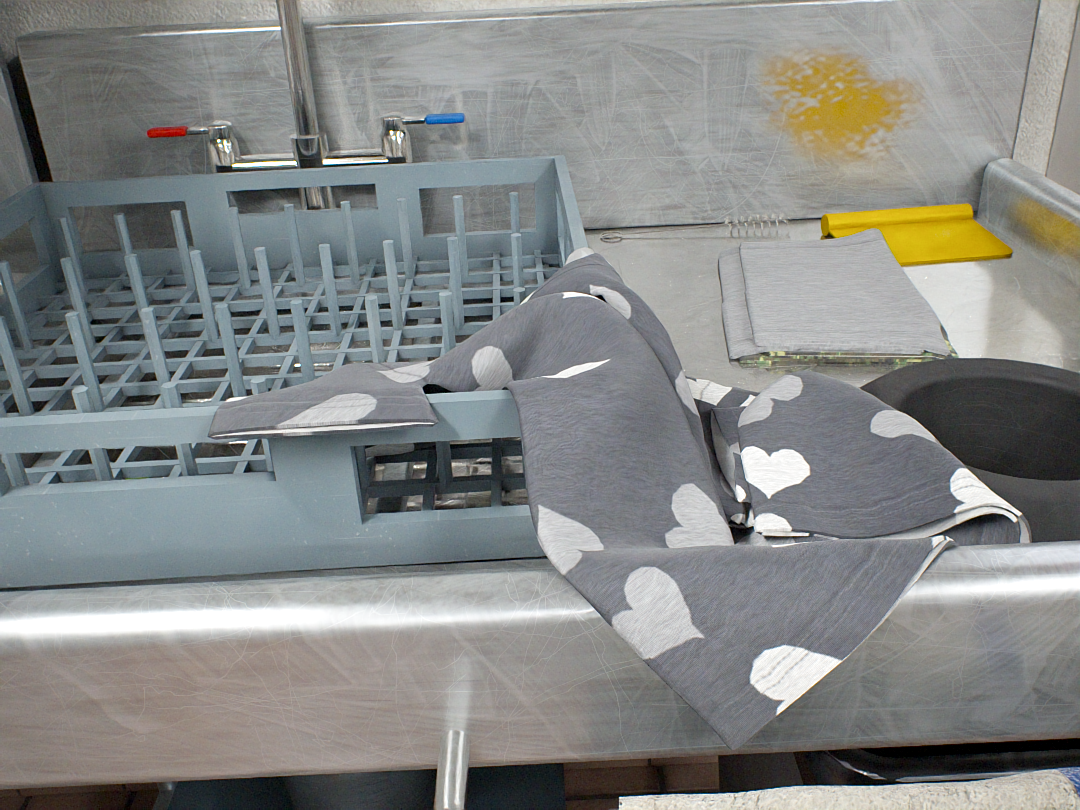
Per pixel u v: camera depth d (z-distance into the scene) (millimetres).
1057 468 653
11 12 1001
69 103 979
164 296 908
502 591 421
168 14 1005
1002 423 664
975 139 1015
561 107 991
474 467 884
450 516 525
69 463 640
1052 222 889
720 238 1009
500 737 444
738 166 1022
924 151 1019
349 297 873
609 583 416
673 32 961
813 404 594
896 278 837
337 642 417
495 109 991
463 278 911
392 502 604
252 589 428
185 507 512
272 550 527
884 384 640
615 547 451
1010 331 777
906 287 816
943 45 972
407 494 593
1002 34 968
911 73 983
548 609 416
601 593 414
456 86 979
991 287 860
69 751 442
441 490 593
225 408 485
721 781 1121
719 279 905
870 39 968
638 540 469
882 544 427
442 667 425
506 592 421
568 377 492
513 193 879
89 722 435
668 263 949
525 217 1042
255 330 814
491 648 420
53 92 974
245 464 620
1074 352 738
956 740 455
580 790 1468
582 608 416
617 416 481
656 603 411
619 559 428
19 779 450
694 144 1011
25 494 506
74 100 978
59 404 715
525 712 438
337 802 961
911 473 534
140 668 421
